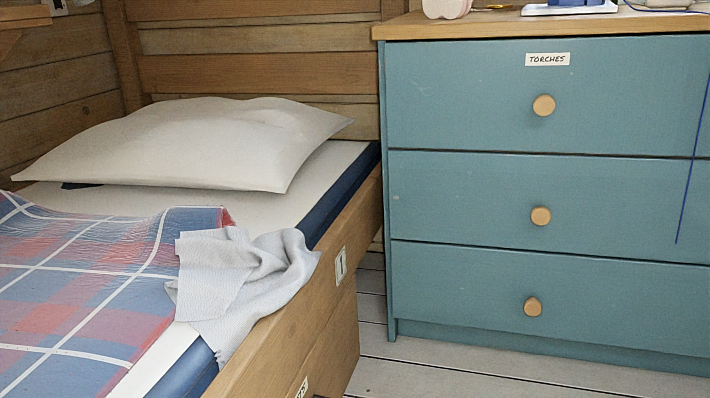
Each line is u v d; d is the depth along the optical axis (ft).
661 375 3.879
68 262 2.912
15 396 1.949
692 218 3.289
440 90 3.426
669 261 3.489
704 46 2.928
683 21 2.911
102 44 5.439
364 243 3.977
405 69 3.439
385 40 3.464
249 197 3.814
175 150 3.734
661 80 3.049
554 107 3.160
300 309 2.805
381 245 5.793
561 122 3.291
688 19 2.901
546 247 3.630
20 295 2.619
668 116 3.110
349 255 3.617
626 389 3.769
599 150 3.290
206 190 3.995
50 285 2.692
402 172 3.720
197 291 2.548
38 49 4.726
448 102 3.441
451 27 3.261
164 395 2.048
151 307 2.455
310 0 4.797
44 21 4.190
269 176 3.485
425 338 4.401
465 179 3.609
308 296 2.907
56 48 4.907
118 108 5.706
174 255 2.897
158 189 4.073
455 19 3.493
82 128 5.251
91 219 3.468
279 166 3.584
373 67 4.867
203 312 2.461
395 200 3.819
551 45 3.141
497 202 3.606
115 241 3.095
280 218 3.436
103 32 5.442
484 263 3.810
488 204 3.630
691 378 3.836
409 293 4.089
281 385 2.623
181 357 2.227
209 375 2.285
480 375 3.976
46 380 2.020
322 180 4.048
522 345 4.162
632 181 3.306
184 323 2.417
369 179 4.205
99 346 2.199
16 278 2.780
